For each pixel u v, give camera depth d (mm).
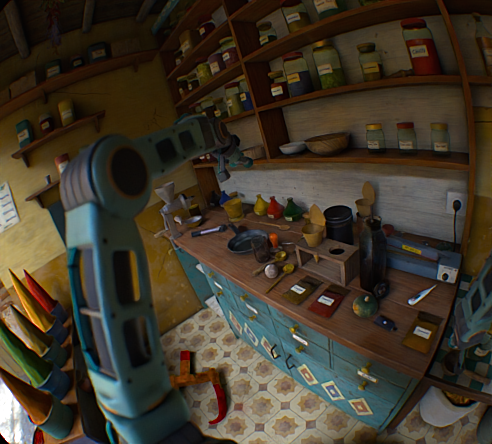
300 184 1238
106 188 195
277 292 793
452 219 669
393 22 485
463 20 287
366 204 913
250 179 1561
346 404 798
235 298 1165
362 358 567
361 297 594
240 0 800
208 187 1875
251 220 1423
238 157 629
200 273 1952
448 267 528
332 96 847
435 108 556
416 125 643
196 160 1768
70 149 1177
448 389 373
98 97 1214
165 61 1425
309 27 594
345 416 885
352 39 639
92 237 185
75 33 924
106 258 190
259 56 850
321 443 779
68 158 1116
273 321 931
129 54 1116
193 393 1244
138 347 210
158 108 1513
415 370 377
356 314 589
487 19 208
